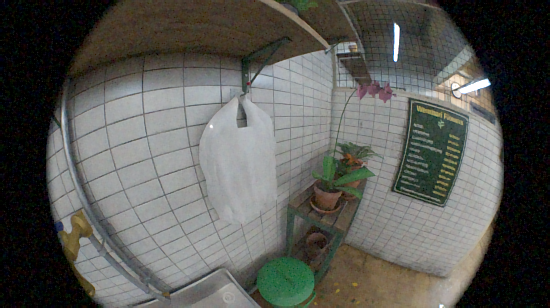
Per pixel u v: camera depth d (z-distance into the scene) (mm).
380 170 695
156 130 212
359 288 576
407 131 502
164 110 214
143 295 157
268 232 621
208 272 389
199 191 326
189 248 321
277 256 786
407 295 315
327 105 767
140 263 186
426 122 395
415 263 487
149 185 220
